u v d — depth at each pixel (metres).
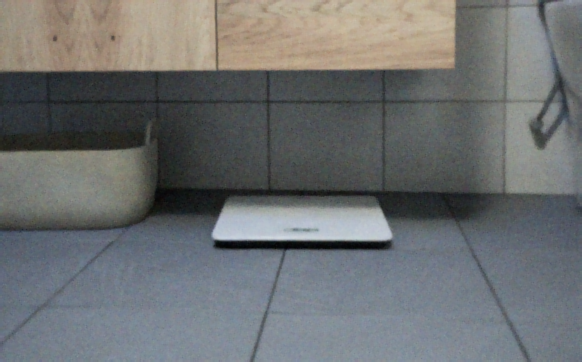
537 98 1.616
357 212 1.407
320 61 1.219
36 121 1.759
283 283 1.101
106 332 0.939
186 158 1.725
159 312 1.000
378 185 1.677
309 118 1.680
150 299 1.046
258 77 1.685
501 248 1.260
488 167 1.644
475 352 0.871
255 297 1.047
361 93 1.660
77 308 1.020
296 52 1.222
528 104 1.620
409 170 1.665
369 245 1.257
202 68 1.244
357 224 1.324
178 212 1.522
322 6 1.209
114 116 1.735
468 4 1.613
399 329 0.935
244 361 0.853
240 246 1.286
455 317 0.972
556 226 1.392
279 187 1.705
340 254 1.235
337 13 1.207
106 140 1.618
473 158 1.646
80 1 1.257
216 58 1.243
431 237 1.326
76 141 1.622
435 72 1.636
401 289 1.073
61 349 0.894
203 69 1.244
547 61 1.606
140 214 1.443
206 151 1.717
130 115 1.730
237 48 1.233
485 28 1.614
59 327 0.958
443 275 1.131
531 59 1.609
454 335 0.917
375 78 1.653
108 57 1.261
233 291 1.071
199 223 1.436
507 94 1.622
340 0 1.205
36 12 1.268
